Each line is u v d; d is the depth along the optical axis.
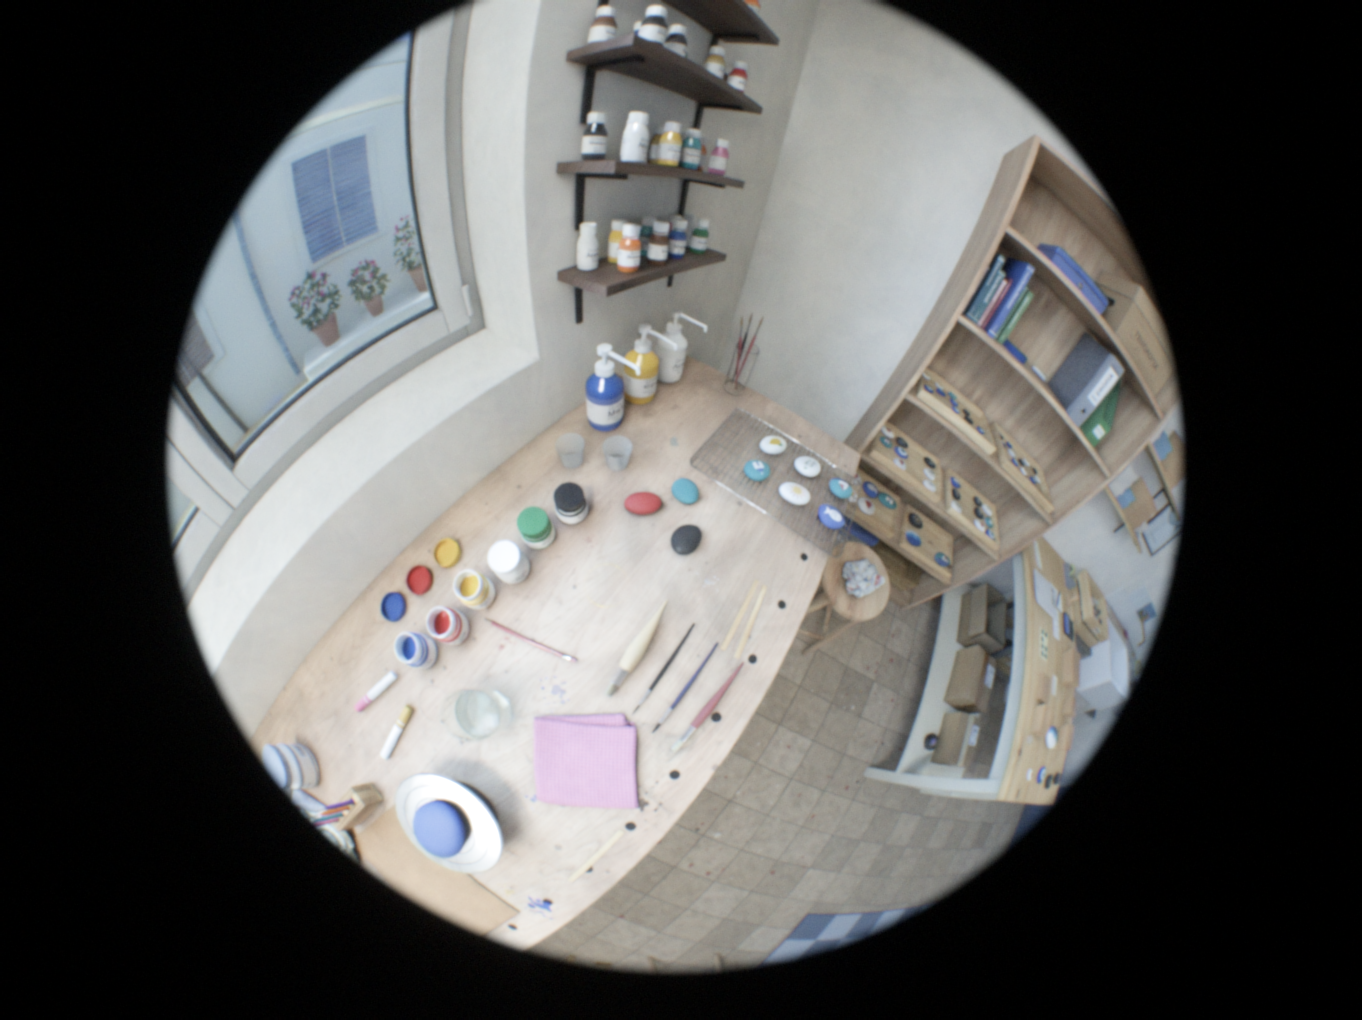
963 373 0.850
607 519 0.597
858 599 0.844
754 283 1.188
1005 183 0.296
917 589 1.352
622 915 0.344
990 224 0.404
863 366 1.135
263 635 0.166
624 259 0.469
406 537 0.471
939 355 0.881
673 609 0.511
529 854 0.196
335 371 0.351
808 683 1.144
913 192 0.590
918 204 0.608
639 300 0.732
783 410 0.887
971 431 0.742
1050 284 0.397
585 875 0.188
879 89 0.371
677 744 0.362
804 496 0.652
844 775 0.847
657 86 0.301
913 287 0.814
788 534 0.635
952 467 1.082
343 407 0.394
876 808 0.701
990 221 0.404
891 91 0.354
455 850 0.126
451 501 0.551
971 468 1.016
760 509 0.645
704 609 0.518
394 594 0.411
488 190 0.342
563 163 0.313
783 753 0.935
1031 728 0.325
